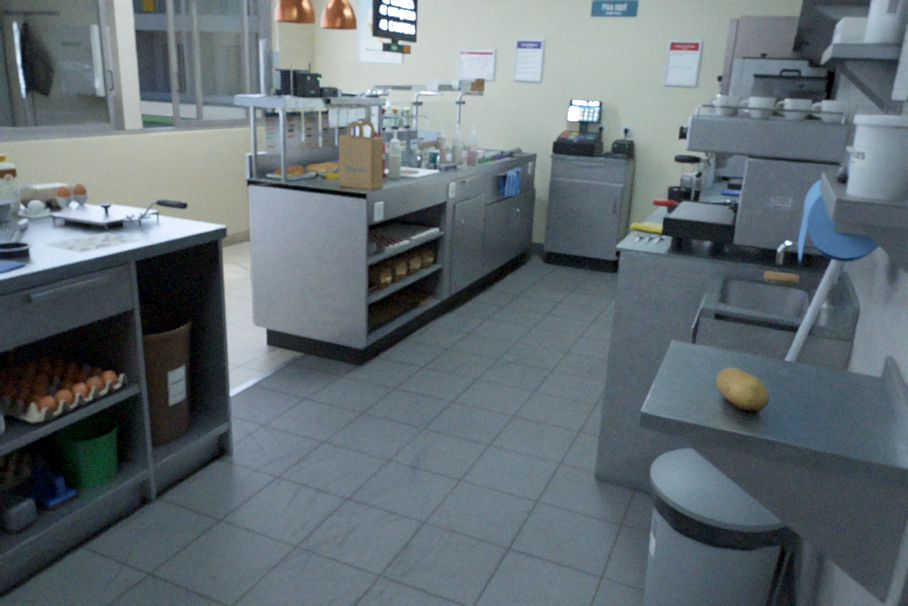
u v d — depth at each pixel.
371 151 3.332
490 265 4.973
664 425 1.084
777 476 1.054
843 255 1.370
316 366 3.607
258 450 2.784
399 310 4.086
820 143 2.148
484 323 4.370
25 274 1.813
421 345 3.960
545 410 3.245
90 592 1.996
